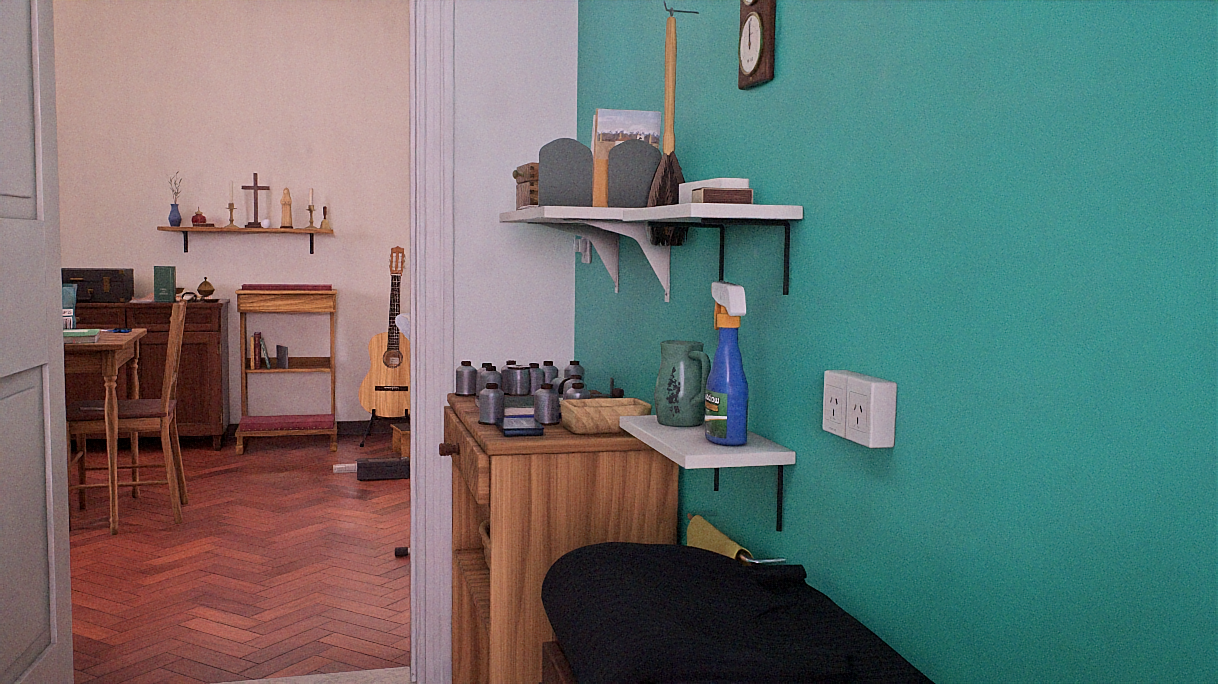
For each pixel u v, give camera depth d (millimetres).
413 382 2702
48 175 2338
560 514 1848
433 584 2703
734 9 1656
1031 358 964
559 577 1220
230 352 6105
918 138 1144
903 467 1180
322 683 2751
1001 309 1006
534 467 1829
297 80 6068
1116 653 862
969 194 1054
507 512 1824
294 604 3345
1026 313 970
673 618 1074
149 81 5872
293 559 3817
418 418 2669
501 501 1819
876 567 1240
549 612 1200
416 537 2717
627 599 1091
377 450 5830
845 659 1069
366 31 6140
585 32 2606
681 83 1906
